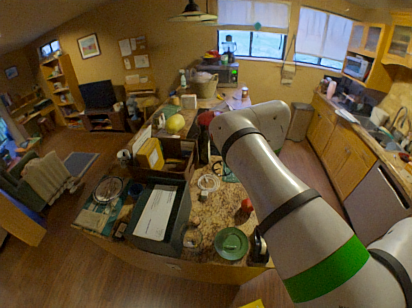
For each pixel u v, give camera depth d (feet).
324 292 0.366
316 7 5.060
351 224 4.566
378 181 3.476
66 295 2.947
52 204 5.535
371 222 3.477
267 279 3.750
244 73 7.894
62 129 11.301
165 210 1.912
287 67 7.158
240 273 2.197
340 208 5.276
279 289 3.482
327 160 6.547
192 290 3.620
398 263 0.324
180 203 1.861
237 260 1.861
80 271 3.651
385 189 3.162
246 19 6.110
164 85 8.872
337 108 5.735
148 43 7.308
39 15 3.663
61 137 10.217
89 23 6.465
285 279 0.526
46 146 9.335
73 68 8.340
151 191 2.156
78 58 7.895
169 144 3.408
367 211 3.747
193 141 3.249
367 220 3.665
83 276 3.550
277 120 1.223
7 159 5.022
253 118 1.192
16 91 7.477
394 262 0.336
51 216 5.058
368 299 0.271
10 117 7.316
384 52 3.394
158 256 2.000
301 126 8.250
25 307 2.123
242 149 0.963
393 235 0.500
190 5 2.728
